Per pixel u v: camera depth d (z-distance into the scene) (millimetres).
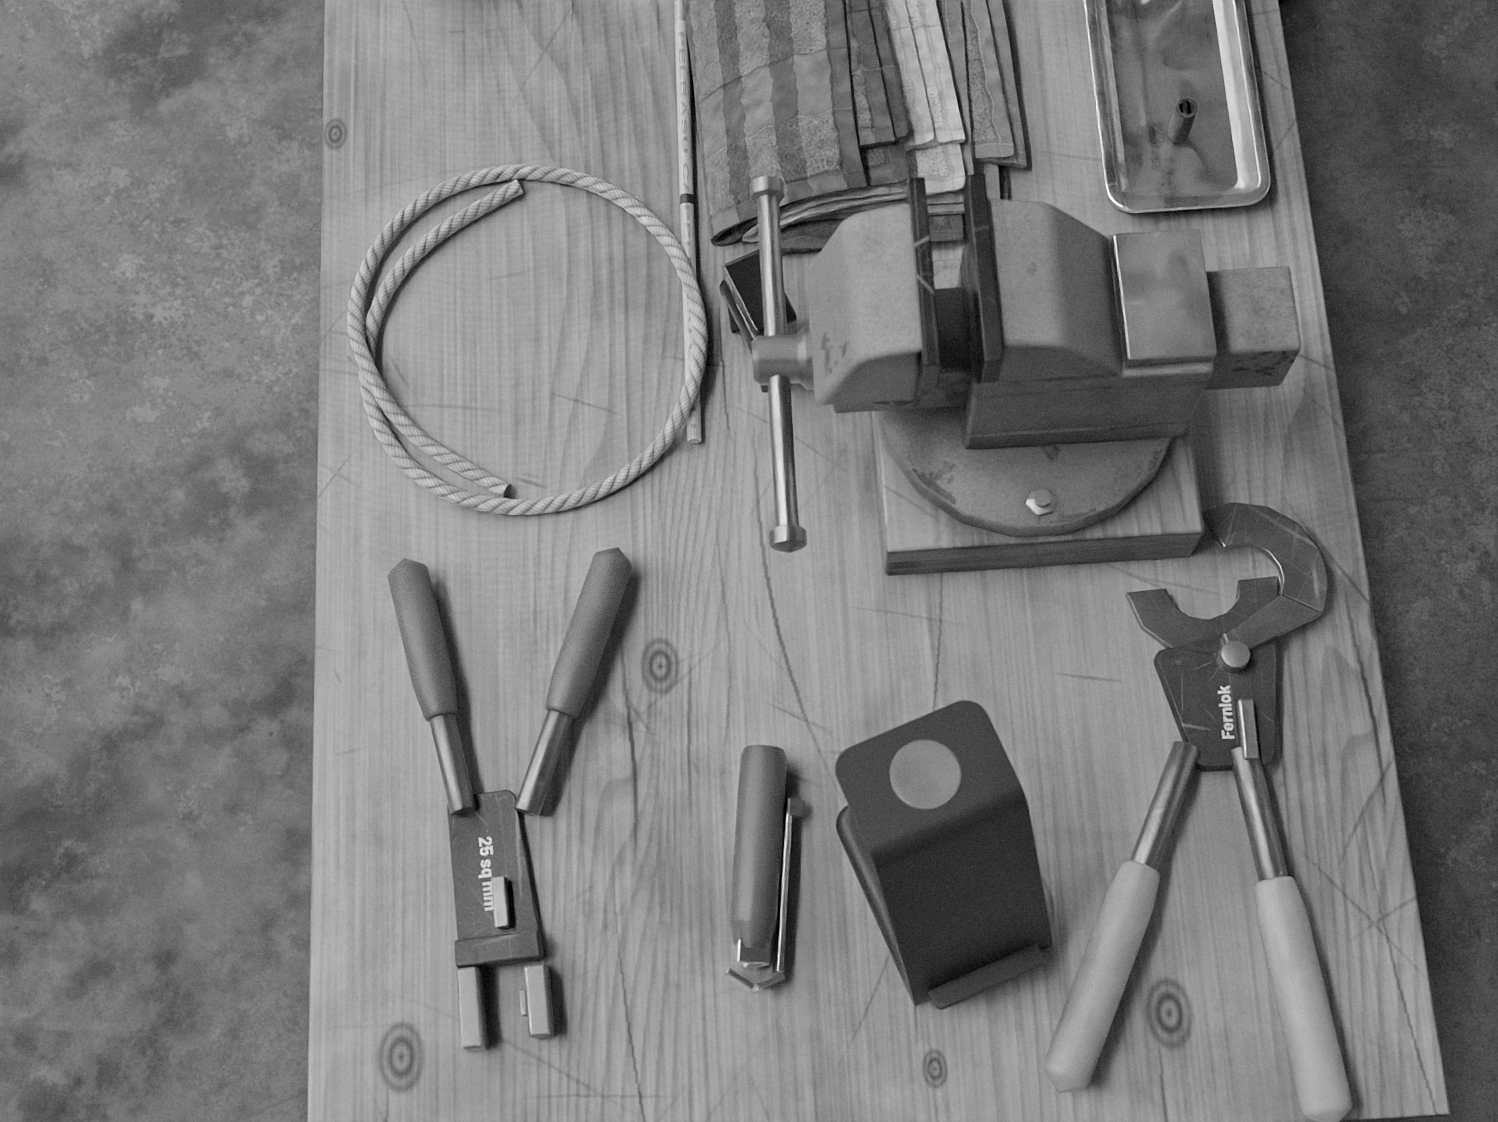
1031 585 1104
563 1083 1032
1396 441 2033
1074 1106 1019
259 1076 1882
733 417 1141
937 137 1145
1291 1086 1018
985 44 1182
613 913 1058
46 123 2205
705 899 1058
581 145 1199
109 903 1937
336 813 1080
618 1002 1043
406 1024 1044
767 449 1135
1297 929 1016
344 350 1163
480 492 1133
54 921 1934
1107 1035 1029
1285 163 1178
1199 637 1079
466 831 1067
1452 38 2172
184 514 2058
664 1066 1032
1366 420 2041
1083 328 951
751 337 1084
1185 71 1196
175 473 2072
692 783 1077
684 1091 1028
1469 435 2032
